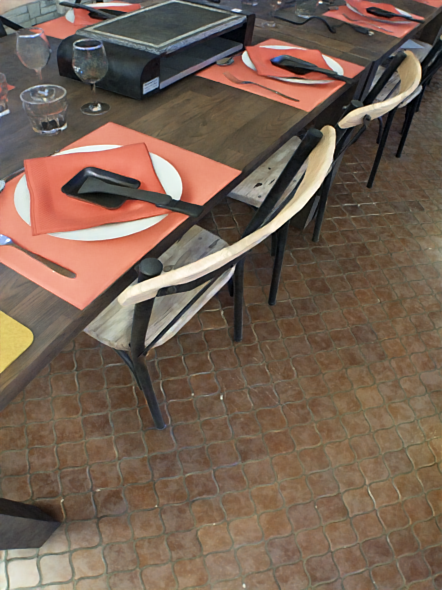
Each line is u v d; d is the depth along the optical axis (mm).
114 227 628
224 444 1214
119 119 840
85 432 1196
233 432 1240
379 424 1288
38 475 1105
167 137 812
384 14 1472
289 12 1384
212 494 1125
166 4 1017
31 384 1265
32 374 527
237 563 1018
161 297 952
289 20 1305
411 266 1707
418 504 1141
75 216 644
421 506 1138
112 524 1050
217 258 518
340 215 1847
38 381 1273
